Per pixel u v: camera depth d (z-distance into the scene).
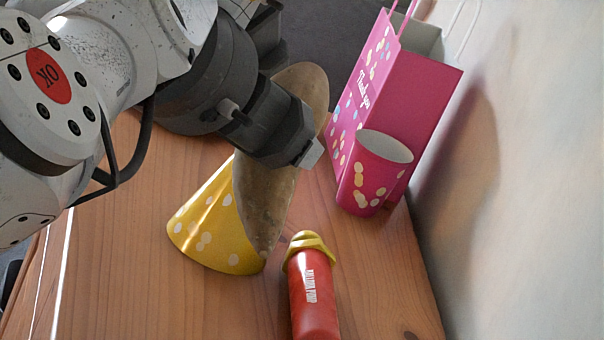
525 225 1.448
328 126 1.836
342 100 1.815
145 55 0.782
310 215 1.619
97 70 0.729
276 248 1.516
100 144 0.699
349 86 1.805
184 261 1.414
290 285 1.408
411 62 1.660
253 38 1.216
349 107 1.780
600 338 1.220
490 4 1.769
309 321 1.326
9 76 0.583
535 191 1.452
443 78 1.674
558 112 1.461
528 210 1.453
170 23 0.788
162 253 1.410
